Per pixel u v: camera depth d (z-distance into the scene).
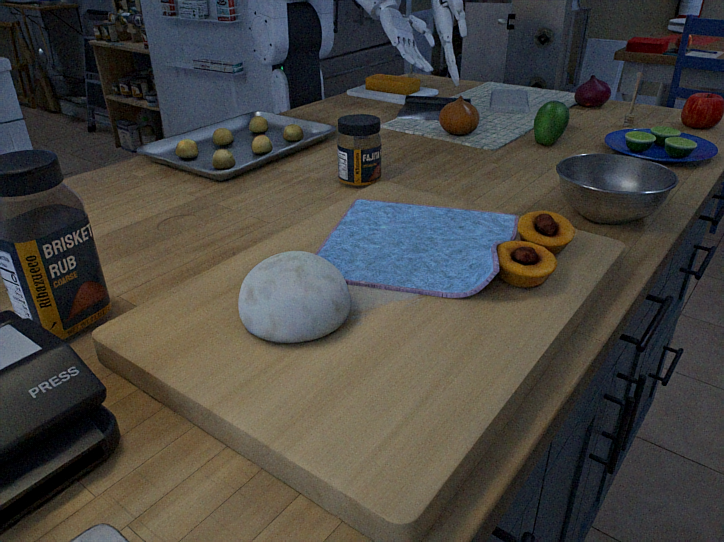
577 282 0.641
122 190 0.977
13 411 0.427
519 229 0.695
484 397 0.485
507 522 0.625
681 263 1.209
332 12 1.646
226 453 0.479
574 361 0.575
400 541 0.392
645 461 1.634
